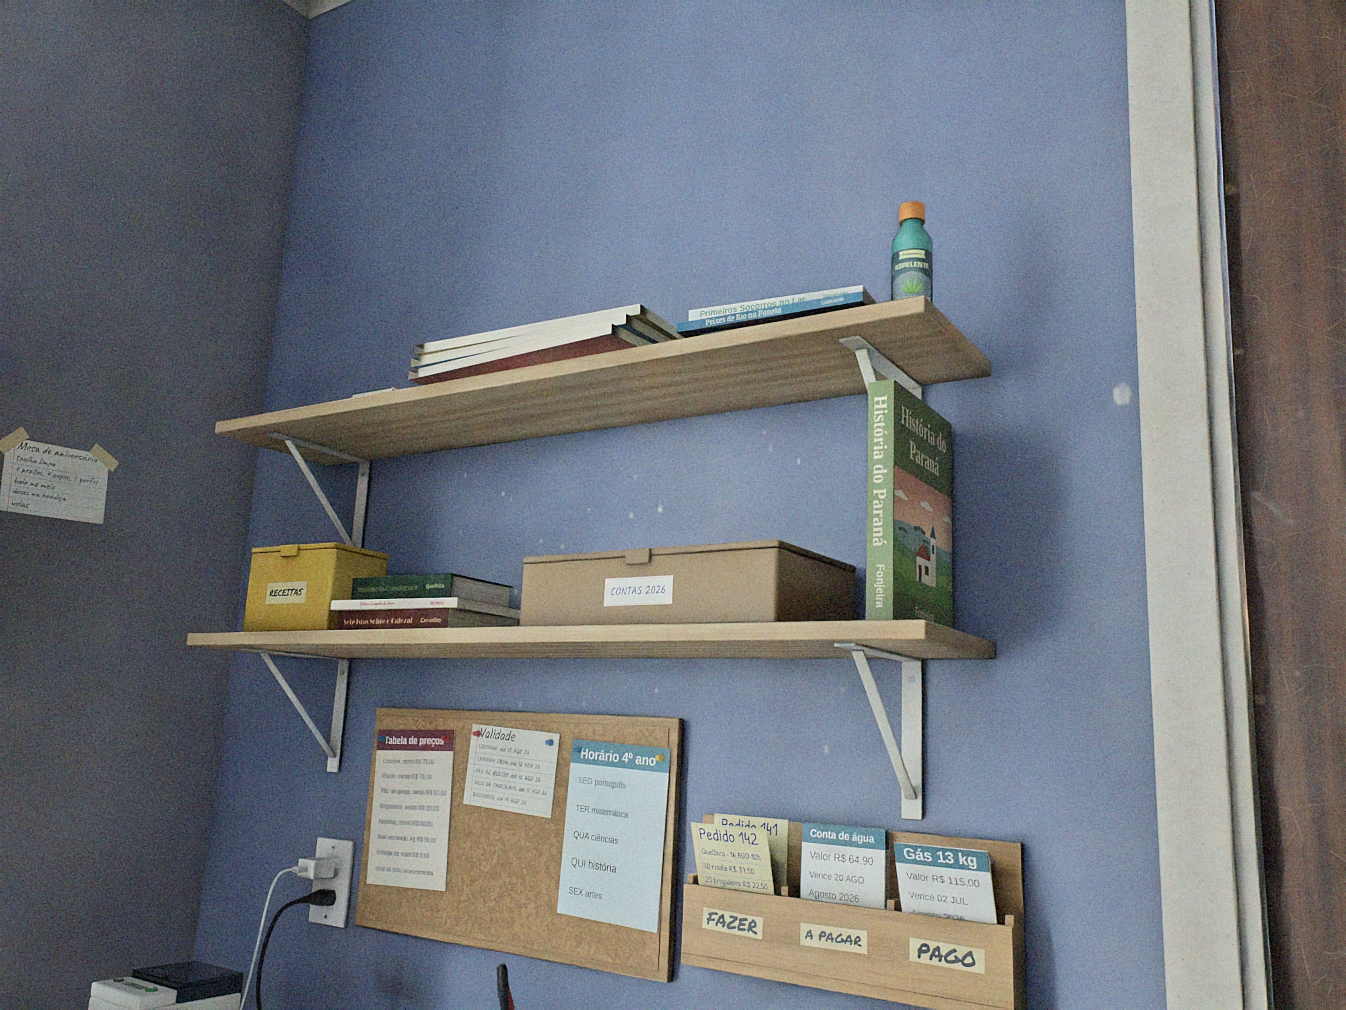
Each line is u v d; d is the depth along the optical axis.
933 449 1.180
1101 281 1.195
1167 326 1.138
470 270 1.732
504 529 1.589
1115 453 1.152
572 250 1.623
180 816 1.766
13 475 1.588
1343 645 1.034
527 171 1.706
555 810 1.422
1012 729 1.154
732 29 1.541
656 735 1.362
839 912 1.166
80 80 1.717
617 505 1.488
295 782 1.720
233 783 1.798
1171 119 1.178
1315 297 1.103
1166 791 1.056
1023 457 1.203
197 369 1.847
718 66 1.541
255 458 1.929
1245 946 1.009
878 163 1.373
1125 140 1.211
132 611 1.722
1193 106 1.171
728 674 1.347
